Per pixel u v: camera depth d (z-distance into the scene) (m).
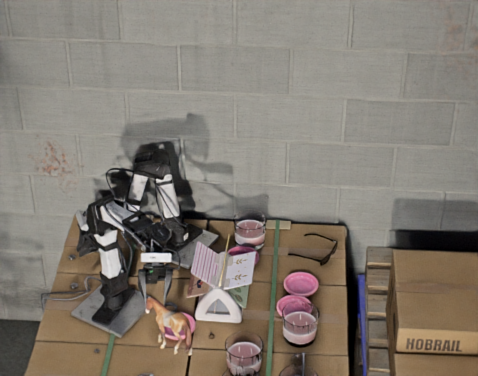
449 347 3.436
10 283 4.470
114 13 3.655
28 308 4.550
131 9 3.641
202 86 3.808
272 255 3.953
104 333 3.621
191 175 4.053
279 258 3.939
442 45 3.636
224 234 4.055
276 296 3.769
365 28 3.619
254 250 3.932
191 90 3.822
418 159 3.932
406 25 3.600
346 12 3.588
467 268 3.634
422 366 3.397
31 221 4.255
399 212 4.088
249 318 3.677
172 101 3.857
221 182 4.069
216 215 4.166
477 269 3.629
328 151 3.940
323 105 3.821
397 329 3.433
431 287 3.554
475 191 4.007
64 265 3.911
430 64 3.685
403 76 3.728
